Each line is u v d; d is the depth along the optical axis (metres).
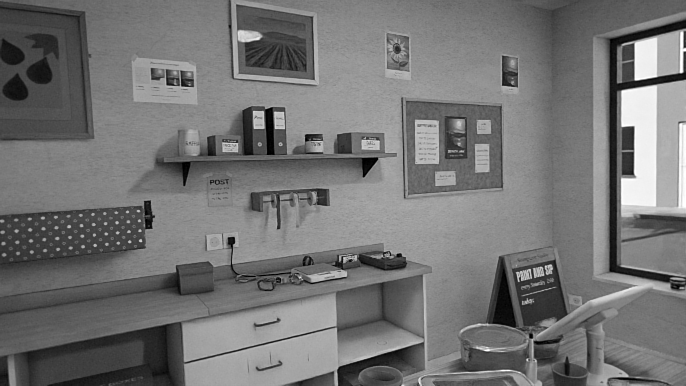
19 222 1.812
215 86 2.348
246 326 2.003
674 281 3.081
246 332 2.004
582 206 3.589
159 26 2.201
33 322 1.780
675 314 3.066
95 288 2.079
